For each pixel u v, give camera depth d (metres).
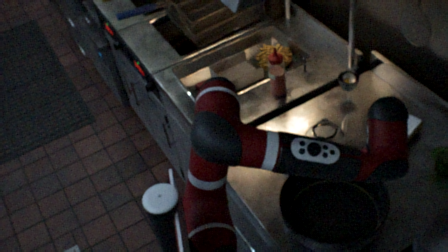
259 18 2.533
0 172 3.335
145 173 3.189
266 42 2.495
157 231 1.283
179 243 1.209
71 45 4.202
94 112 3.621
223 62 2.352
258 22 2.547
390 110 1.267
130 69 2.821
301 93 2.140
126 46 2.563
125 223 2.953
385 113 1.268
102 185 3.163
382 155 1.228
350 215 1.723
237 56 2.373
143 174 3.185
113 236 2.902
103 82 3.834
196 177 1.458
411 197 1.749
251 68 2.368
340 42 2.247
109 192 3.119
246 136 1.169
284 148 1.175
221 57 2.429
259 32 2.464
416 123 1.924
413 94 2.020
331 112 2.061
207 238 1.423
